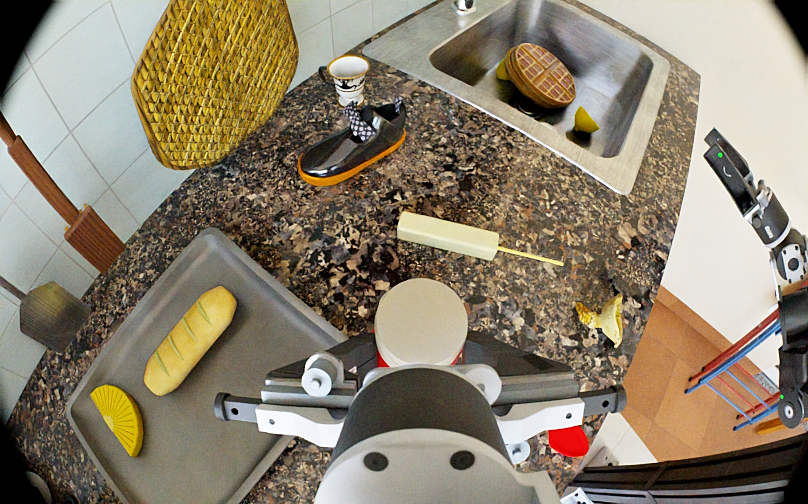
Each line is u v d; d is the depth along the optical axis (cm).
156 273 41.8
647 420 121.5
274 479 32.9
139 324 37.7
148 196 43.4
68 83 24.3
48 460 28.3
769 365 115.0
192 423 34.1
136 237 43.8
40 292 27.4
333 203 47.3
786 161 67.6
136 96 28.3
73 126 27.7
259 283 41.1
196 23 28.8
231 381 36.6
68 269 35.3
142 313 37.7
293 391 15.7
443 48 65.0
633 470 53.6
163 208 46.0
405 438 8.7
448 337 22.0
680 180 53.4
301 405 15.5
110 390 32.8
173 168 38.0
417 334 22.0
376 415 10.4
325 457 34.4
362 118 45.0
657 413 122.6
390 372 13.7
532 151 53.0
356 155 46.9
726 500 27.6
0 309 25.7
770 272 93.0
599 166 52.5
